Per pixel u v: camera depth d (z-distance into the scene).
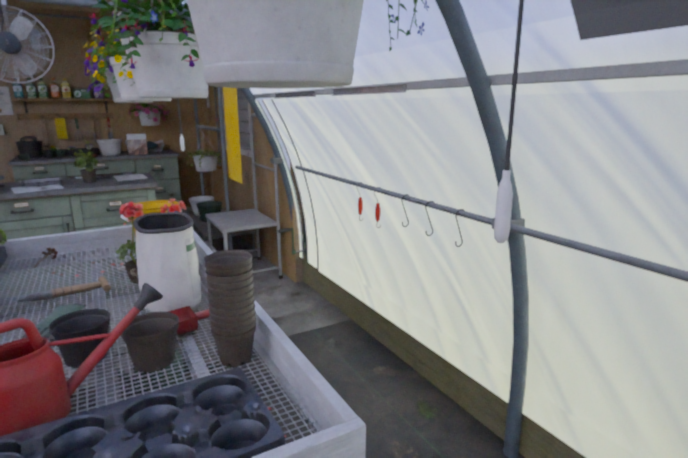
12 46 2.509
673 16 0.886
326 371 2.508
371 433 2.031
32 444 0.817
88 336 1.021
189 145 5.963
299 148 3.155
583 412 1.623
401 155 2.085
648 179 1.152
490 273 1.876
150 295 1.093
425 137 1.855
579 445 1.624
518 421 1.836
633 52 0.994
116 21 1.208
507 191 0.396
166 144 5.824
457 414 2.152
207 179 6.174
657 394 1.374
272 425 0.845
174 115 5.793
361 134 2.299
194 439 0.828
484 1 1.206
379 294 2.708
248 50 0.523
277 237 3.777
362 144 2.348
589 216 1.363
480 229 1.833
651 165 1.126
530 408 1.800
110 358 1.204
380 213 2.266
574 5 1.023
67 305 1.479
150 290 1.091
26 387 0.887
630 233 1.271
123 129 5.549
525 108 1.347
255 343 1.276
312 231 3.430
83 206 3.205
